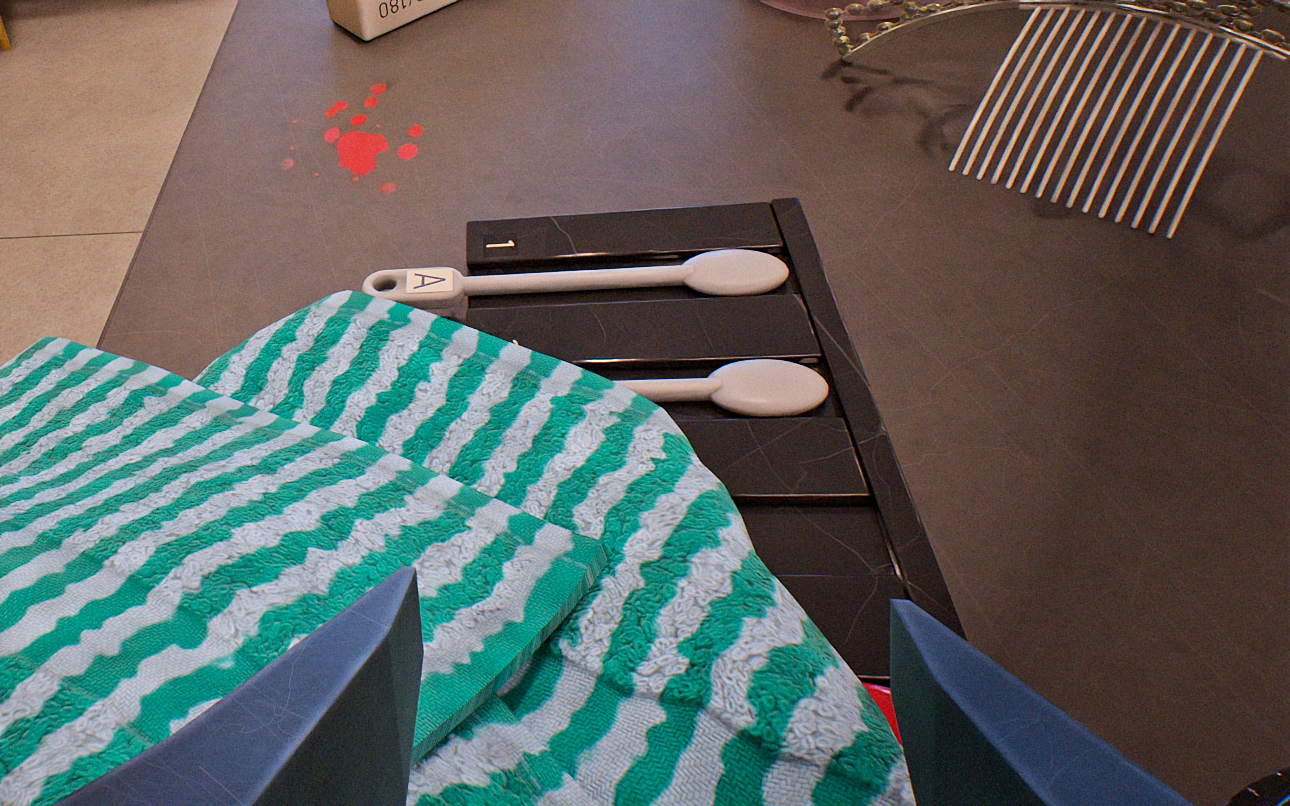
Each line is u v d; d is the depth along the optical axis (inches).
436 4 15.70
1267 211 9.74
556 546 7.33
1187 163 10.40
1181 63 11.55
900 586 7.20
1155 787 2.93
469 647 6.58
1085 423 8.47
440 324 9.61
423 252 11.68
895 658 4.06
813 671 6.19
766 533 7.82
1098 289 9.45
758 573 6.86
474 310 10.05
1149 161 10.52
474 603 6.91
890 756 5.70
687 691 6.30
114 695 5.87
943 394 8.94
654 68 13.51
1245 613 7.15
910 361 9.26
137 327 11.68
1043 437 8.45
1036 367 8.96
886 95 12.15
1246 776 6.44
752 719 6.01
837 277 10.18
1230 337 8.80
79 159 72.85
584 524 7.60
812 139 11.82
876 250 10.35
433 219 12.08
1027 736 3.19
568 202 11.84
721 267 9.74
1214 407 8.35
